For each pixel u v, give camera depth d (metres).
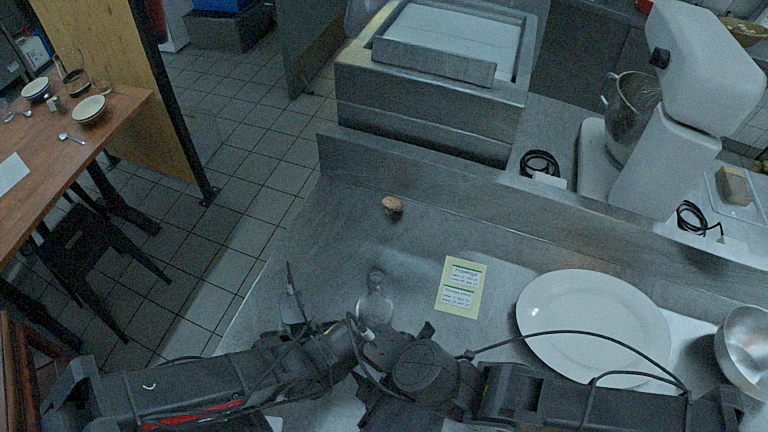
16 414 0.708
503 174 0.817
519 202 0.821
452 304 0.786
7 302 1.707
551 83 2.158
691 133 0.615
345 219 0.913
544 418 0.359
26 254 1.856
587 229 0.798
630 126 0.813
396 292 0.806
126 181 2.211
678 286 0.788
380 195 0.954
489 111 0.751
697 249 0.701
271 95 2.654
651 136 0.679
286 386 0.441
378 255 0.857
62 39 1.540
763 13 1.552
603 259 0.842
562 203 0.775
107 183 1.820
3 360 0.766
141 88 1.512
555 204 0.785
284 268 0.839
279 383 0.428
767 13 1.538
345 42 3.058
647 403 0.336
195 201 2.113
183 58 3.006
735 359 0.670
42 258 1.350
